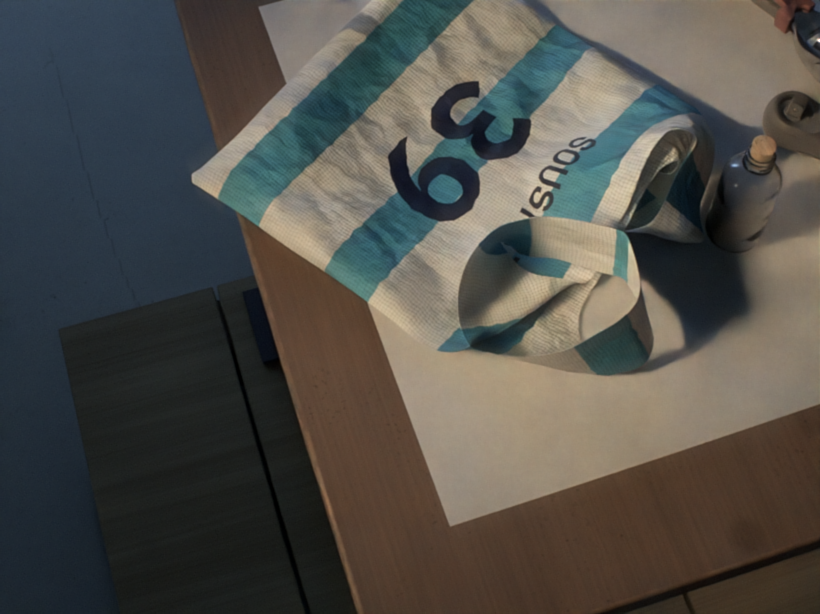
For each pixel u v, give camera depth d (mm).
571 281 887
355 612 1301
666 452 843
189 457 1382
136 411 1408
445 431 853
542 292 883
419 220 924
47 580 1431
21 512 1469
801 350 876
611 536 818
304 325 892
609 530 820
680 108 944
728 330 884
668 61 993
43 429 1517
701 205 931
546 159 940
